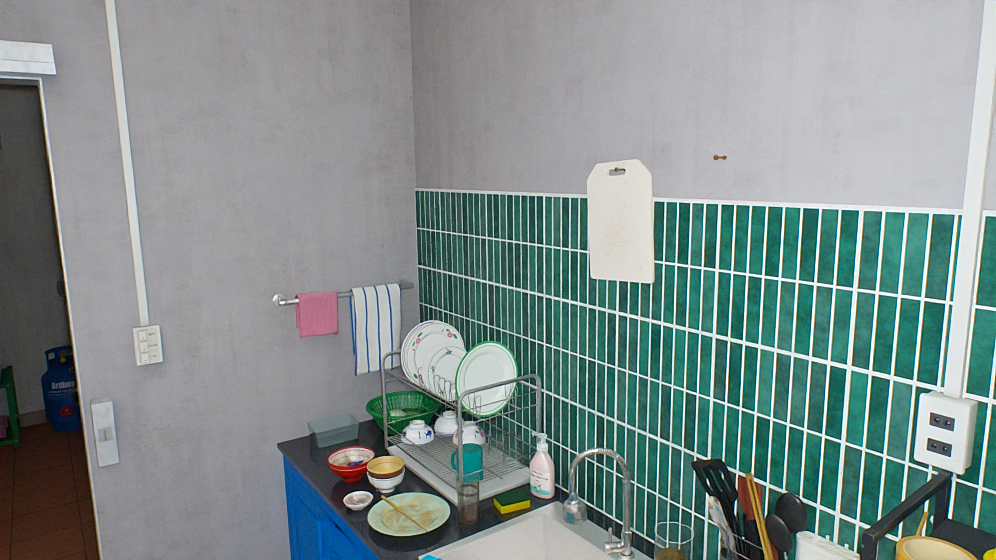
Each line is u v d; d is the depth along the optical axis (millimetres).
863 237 1188
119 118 1935
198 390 2179
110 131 1938
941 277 1092
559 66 1809
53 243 4750
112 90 1928
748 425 1430
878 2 1131
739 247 1400
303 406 2401
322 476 2097
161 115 2011
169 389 2126
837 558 1239
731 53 1373
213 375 2200
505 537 1777
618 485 1790
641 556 1639
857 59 1170
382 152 2454
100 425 1971
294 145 2259
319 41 2264
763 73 1319
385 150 2460
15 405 4737
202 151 2092
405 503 1897
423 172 2495
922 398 1097
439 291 2479
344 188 2385
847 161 1203
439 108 2349
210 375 2195
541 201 1925
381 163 2457
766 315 1365
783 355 1343
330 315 2325
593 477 1871
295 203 2287
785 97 1287
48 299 4776
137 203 2004
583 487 1912
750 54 1338
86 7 1866
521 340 2085
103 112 1922
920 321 1127
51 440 4530
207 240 2135
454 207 2325
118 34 1919
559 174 1858
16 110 4527
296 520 2335
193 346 2152
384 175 2471
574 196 1808
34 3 1796
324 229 2361
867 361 1206
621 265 1670
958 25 1040
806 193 1274
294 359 2358
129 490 2095
